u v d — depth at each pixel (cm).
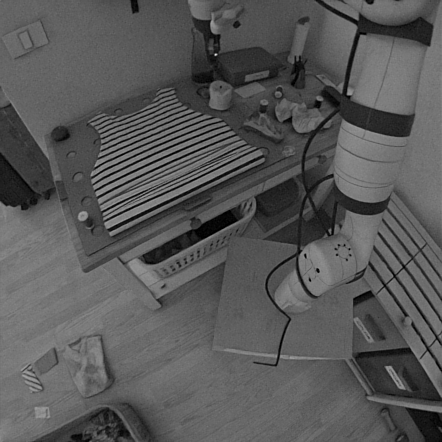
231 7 41.4
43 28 52.6
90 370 113.3
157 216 63.9
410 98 24.1
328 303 70.4
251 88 88.8
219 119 79.4
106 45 68.0
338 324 67.7
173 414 108.4
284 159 73.5
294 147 75.7
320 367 119.1
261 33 92.7
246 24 86.0
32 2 45.8
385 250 82.1
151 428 104.7
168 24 72.6
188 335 126.1
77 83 72.9
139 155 72.1
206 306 132.9
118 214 60.2
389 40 22.8
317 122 76.9
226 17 41.3
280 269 74.8
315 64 101.9
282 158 73.2
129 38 70.1
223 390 114.4
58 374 113.1
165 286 119.7
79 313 128.4
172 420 107.0
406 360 77.6
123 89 84.7
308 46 99.2
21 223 151.5
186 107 81.6
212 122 78.6
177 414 108.5
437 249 82.5
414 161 83.6
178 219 64.3
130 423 88.2
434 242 83.9
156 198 61.8
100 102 83.7
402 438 95.5
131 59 76.7
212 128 77.4
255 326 67.6
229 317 68.6
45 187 147.8
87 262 58.5
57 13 52.0
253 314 69.0
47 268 138.7
